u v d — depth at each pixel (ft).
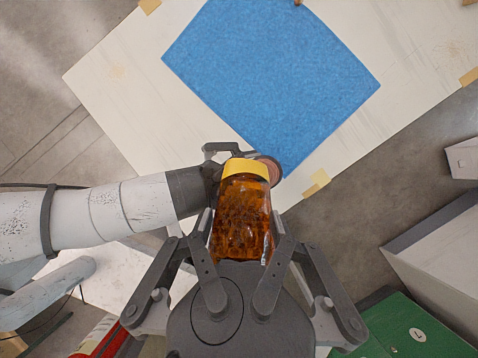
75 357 1.649
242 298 0.281
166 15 1.306
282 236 0.412
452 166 3.867
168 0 1.295
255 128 1.355
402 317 3.542
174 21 1.309
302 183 1.402
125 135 1.412
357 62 1.280
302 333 0.237
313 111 1.326
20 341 3.757
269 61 1.300
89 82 1.378
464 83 1.280
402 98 1.309
